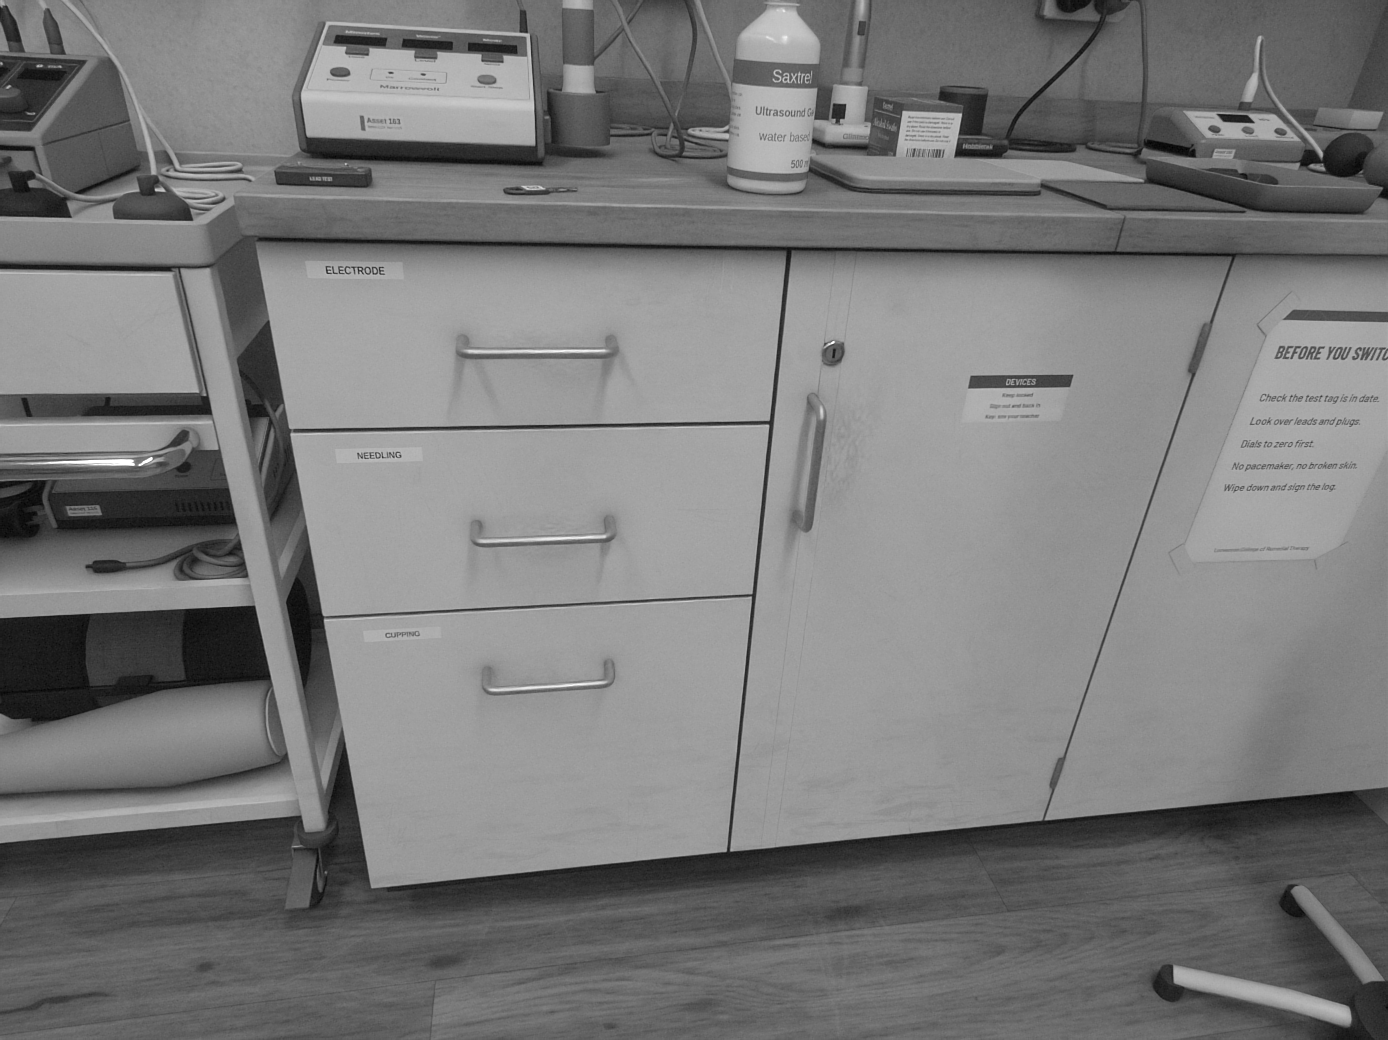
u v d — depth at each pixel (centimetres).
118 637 118.1
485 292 76.3
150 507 107.6
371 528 85.2
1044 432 92.7
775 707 105.0
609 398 82.8
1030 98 125.2
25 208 77.2
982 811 120.3
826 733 108.4
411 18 116.0
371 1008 106.1
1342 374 95.5
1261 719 120.8
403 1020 105.0
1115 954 117.7
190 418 86.3
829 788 113.2
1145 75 121.7
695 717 103.6
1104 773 120.8
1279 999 106.2
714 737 105.6
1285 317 90.9
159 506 107.7
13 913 114.6
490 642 93.8
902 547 96.8
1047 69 132.3
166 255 77.9
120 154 102.9
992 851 131.4
